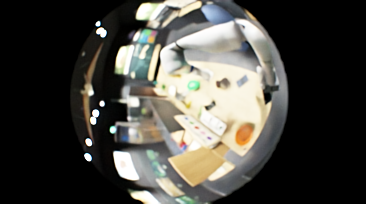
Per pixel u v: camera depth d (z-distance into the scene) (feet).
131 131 53.052
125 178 1.900
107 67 8.622
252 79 1.340
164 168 6.404
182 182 4.316
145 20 6.702
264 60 0.185
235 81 1.868
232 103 1.958
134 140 36.596
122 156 5.465
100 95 8.276
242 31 0.214
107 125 9.037
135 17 4.603
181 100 4.118
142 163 6.102
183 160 1.442
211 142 1.911
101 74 7.517
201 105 2.961
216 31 0.338
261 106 1.055
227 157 3.317
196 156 1.605
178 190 2.800
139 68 12.398
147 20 6.859
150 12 4.415
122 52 9.413
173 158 1.464
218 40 0.379
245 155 2.084
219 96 2.370
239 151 1.342
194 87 3.000
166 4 2.831
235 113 1.839
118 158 4.648
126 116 13.746
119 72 10.563
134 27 7.993
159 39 12.033
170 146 10.060
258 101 1.172
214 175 1.299
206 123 2.655
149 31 10.108
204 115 2.810
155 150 9.168
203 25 5.286
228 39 0.320
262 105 1.022
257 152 1.191
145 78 13.635
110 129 8.724
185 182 4.321
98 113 6.893
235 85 1.876
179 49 0.785
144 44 11.034
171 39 11.414
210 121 2.591
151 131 18.785
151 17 6.066
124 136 35.496
